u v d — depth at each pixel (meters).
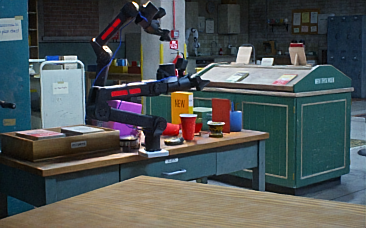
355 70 13.030
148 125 2.295
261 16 15.474
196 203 1.068
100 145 2.414
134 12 2.761
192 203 1.069
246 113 4.886
